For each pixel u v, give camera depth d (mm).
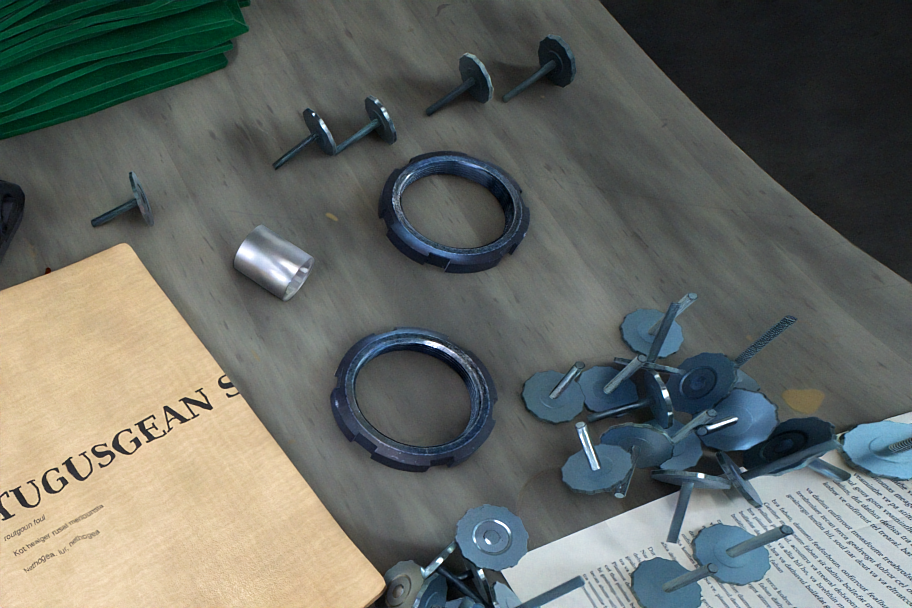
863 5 1610
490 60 626
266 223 578
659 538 485
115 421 523
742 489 467
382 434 504
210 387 529
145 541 493
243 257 541
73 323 545
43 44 563
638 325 534
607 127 597
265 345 543
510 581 479
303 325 547
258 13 654
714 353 495
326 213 580
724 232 560
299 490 501
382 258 564
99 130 615
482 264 549
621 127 597
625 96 606
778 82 1575
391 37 639
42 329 540
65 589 484
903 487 491
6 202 553
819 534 482
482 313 545
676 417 513
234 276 563
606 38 626
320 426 520
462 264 548
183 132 611
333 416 522
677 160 583
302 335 545
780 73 1581
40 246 579
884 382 515
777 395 516
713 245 557
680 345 528
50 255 576
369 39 639
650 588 471
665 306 542
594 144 593
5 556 493
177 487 504
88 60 576
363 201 582
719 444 498
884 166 1494
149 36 580
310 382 532
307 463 511
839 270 544
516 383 526
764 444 493
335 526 491
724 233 560
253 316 551
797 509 488
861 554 477
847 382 516
